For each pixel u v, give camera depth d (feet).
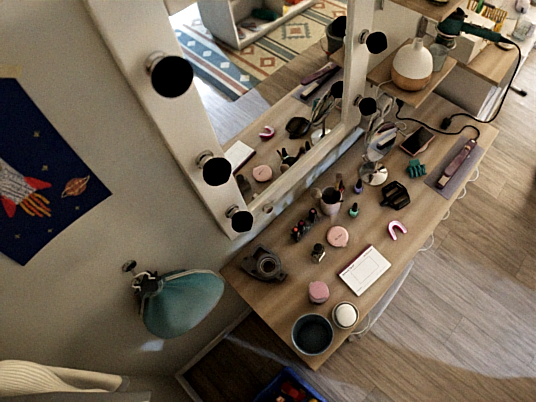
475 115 4.536
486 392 4.161
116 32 1.234
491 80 3.963
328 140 3.440
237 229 2.611
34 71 1.159
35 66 1.152
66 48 1.215
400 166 4.091
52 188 1.505
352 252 3.512
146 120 1.752
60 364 2.313
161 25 1.371
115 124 1.613
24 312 1.739
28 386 1.400
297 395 4.404
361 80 3.195
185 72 1.355
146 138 1.822
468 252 5.646
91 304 2.230
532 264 5.286
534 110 7.442
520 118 7.340
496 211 6.038
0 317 1.595
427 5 2.428
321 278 3.380
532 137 6.968
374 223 3.683
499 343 4.593
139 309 2.534
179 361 4.477
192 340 4.317
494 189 6.329
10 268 1.515
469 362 4.512
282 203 3.786
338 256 3.503
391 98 4.161
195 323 2.988
